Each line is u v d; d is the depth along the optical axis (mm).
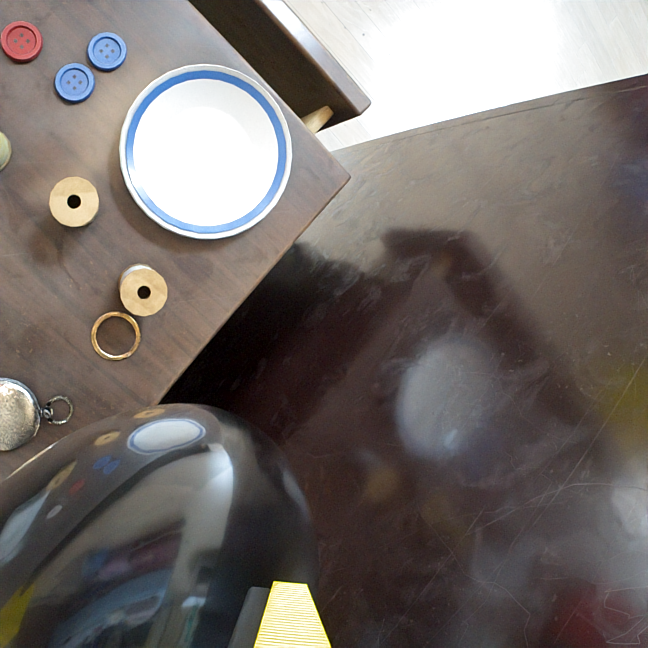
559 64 1468
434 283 287
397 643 155
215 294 334
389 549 186
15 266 278
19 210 273
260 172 321
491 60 1357
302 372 326
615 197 222
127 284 270
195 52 298
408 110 1277
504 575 147
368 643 162
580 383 174
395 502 200
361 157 559
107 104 283
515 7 1361
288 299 426
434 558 169
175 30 290
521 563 145
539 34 1415
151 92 278
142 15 279
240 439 82
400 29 1224
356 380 278
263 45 371
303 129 337
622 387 160
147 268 290
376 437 235
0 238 271
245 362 402
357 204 463
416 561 173
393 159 479
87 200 253
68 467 59
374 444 233
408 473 206
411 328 274
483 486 176
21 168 269
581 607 124
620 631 113
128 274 271
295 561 64
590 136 269
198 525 54
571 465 156
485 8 1318
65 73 266
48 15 257
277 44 357
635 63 1623
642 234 196
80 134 280
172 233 315
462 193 334
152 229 309
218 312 337
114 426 74
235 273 337
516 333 215
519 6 1366
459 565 160
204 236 308
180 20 289
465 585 154
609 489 141
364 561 190
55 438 305
